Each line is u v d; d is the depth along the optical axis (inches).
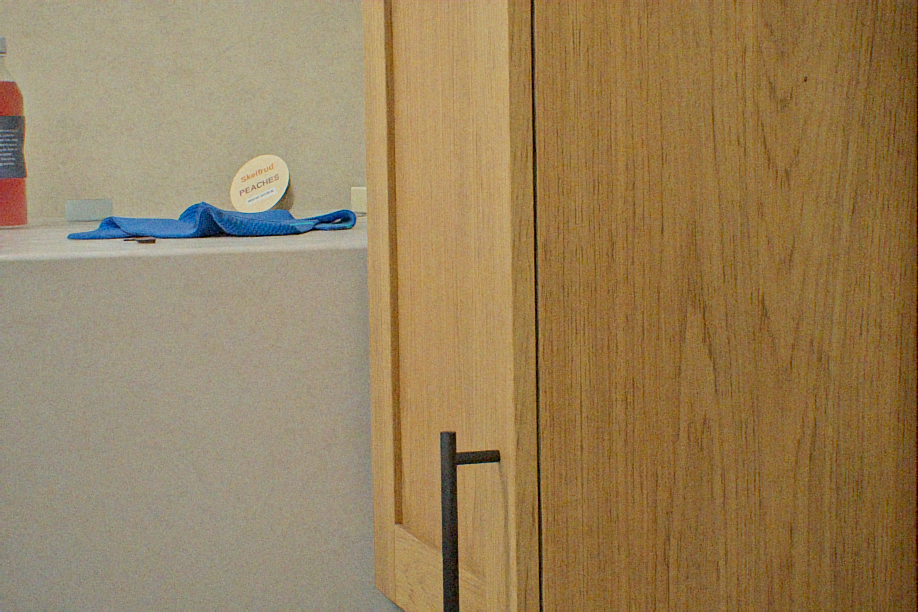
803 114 59.81
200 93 103.60
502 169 57.96
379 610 74.67
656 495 59.38
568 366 58.27
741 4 58.97
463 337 63.20
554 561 58.61
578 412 58.47
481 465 62.02
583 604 58.98
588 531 58.85
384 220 70.16
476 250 61.59
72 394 70.81
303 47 104.97
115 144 102.55
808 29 59.65
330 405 73.53
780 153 59.69
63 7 101.29
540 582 58.78
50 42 101.24
